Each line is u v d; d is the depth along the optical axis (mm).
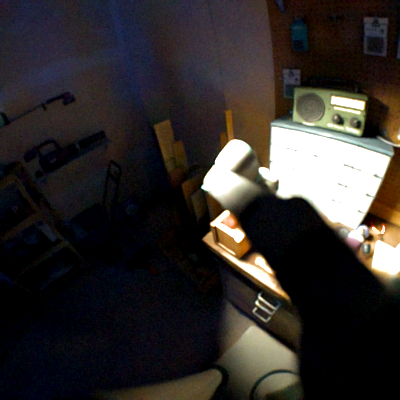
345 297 73
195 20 842
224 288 1166
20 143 1204
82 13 1046
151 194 2495
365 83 446
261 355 381
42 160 1280
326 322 71
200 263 1590
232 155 402
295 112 648
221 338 1071
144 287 1529
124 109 1802
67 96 1258
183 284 1506
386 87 388
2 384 585
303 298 99
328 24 412
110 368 919
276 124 719
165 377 869
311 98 563
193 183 1363
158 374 889
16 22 711
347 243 100
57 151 1359
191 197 1332
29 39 870
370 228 616
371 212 669
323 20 414
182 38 1001
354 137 513
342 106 490
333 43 449
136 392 69
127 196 2244
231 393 305
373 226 617
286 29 545
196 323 1200
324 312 79
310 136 625
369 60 384
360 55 399
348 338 51
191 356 989
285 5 470
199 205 1414
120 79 1629
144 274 1648
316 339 66
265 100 879
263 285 593
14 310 1105
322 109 554
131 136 1987
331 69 521
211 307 1291
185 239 1668
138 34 1270
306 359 66
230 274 860
